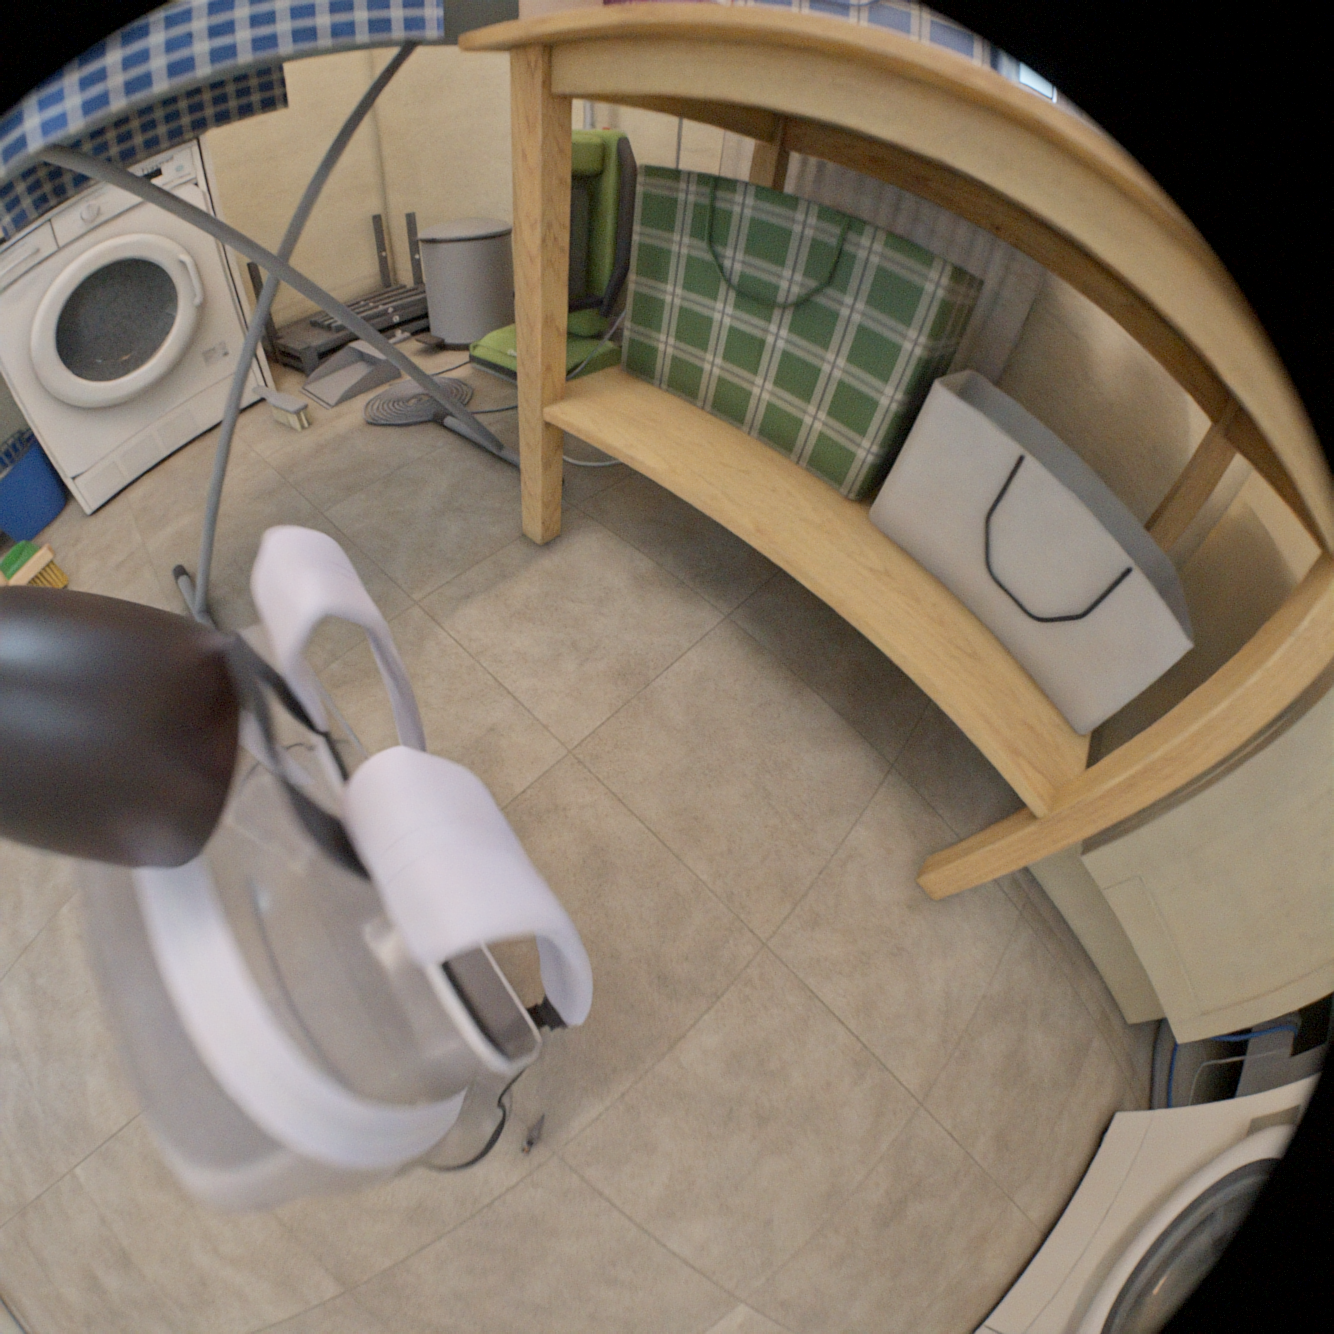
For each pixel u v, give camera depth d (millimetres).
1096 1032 438
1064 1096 405
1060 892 524
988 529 367
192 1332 279
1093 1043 431
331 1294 357
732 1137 457
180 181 413
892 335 323
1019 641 406
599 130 516
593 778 636
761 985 530
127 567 828
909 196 313
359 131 769
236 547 825
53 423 666
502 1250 402
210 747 126
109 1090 440
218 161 593
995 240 267
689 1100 478
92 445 798
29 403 574
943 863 523
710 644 721
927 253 222
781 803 621
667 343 536
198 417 984
